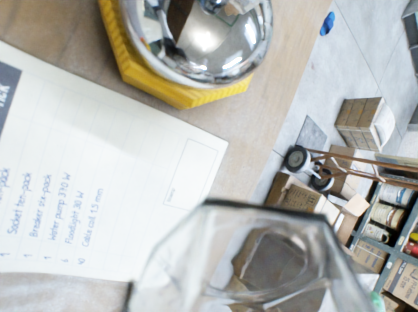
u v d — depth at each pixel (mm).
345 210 1495
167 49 85
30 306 123
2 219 104
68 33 102
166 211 155
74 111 112
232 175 178
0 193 101
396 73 2052
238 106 165
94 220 131
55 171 113
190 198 161
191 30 83
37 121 103
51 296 128
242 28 92
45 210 114
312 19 183
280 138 1350
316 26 188
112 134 126
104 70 116
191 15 80
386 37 1782
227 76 103
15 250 110
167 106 140
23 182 106
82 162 120
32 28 94
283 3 163
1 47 89
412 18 1819
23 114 99
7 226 106
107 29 101
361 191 2211
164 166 146
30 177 107
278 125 190
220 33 88
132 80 112
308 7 177
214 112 157
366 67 1724
